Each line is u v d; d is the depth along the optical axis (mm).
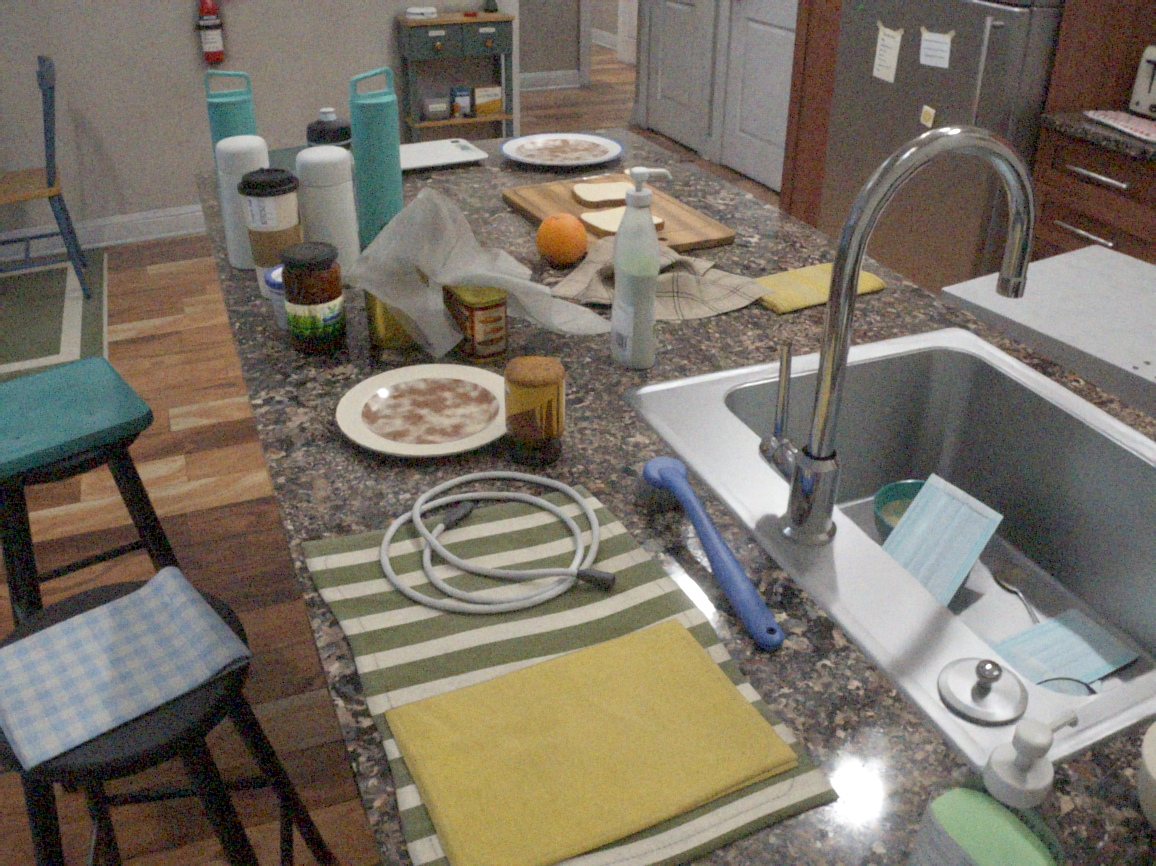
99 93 3976
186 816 1679
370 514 915
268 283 1235
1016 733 480
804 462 847
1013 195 800
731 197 1784
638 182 1101
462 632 774
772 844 603
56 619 1182
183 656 1124
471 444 994
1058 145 2571
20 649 1121
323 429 1050
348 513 916
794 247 1556
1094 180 2483
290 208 1306
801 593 820
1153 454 1010
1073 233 2585
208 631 1146
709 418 1072
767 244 1566
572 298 1361
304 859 1613
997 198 2694
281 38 4164
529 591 819
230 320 1297
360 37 4292
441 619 786
